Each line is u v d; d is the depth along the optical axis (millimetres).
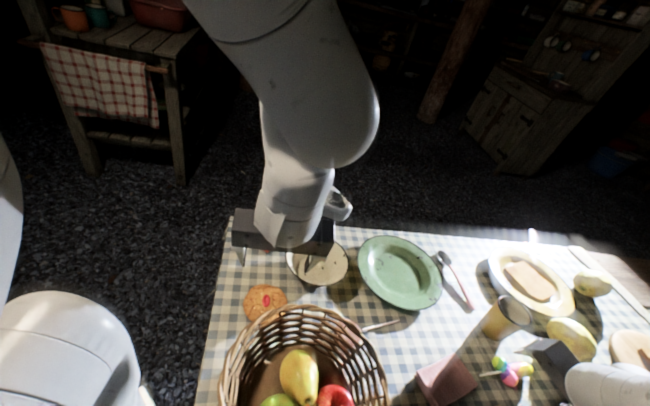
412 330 655
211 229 1712
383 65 5008
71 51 1279
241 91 3233
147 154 2094
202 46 2568
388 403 457
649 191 3575
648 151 3705
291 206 285
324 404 447
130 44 1368
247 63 153
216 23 132
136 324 1260
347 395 463
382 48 4857
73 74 1331
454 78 3383
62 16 1425
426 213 2280
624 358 705
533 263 890
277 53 144
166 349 1203
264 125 259
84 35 1317
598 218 2815
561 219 2659
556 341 456
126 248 1498
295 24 135
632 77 4114
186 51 1604
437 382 558
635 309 861
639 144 3949
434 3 4718
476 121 3324
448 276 800
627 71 4096
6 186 110
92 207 1650
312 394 440
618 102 3846
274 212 302
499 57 5130
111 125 1746
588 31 2670
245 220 367
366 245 791
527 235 2354
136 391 294
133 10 1538
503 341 684
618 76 2407
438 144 3312
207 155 2228
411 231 2090
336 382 535
